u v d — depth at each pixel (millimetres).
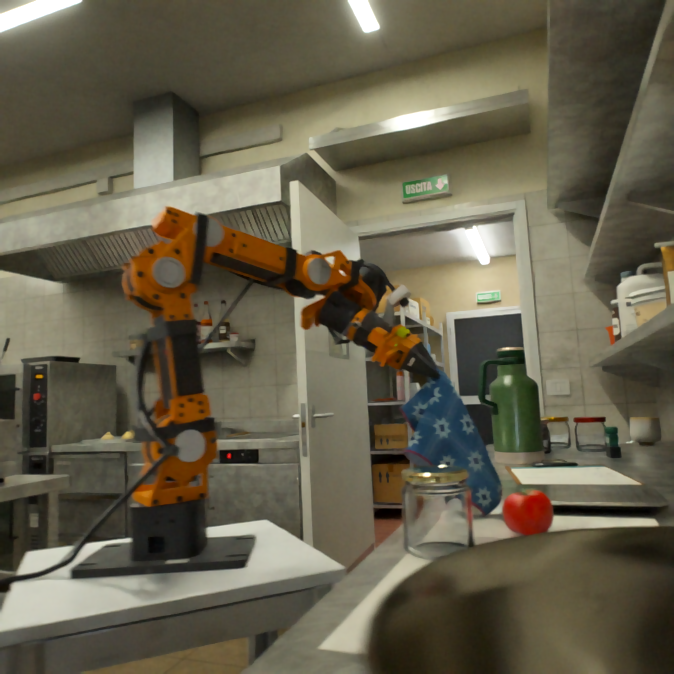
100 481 3137
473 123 3039
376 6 2970
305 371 2443
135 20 2990
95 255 3990
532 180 3150
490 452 1759
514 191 3180
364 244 6049
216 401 3723
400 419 5186
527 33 3239
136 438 744
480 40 3297
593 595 296
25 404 3346
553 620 286
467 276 7013
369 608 498
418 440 831
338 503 2706
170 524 693
